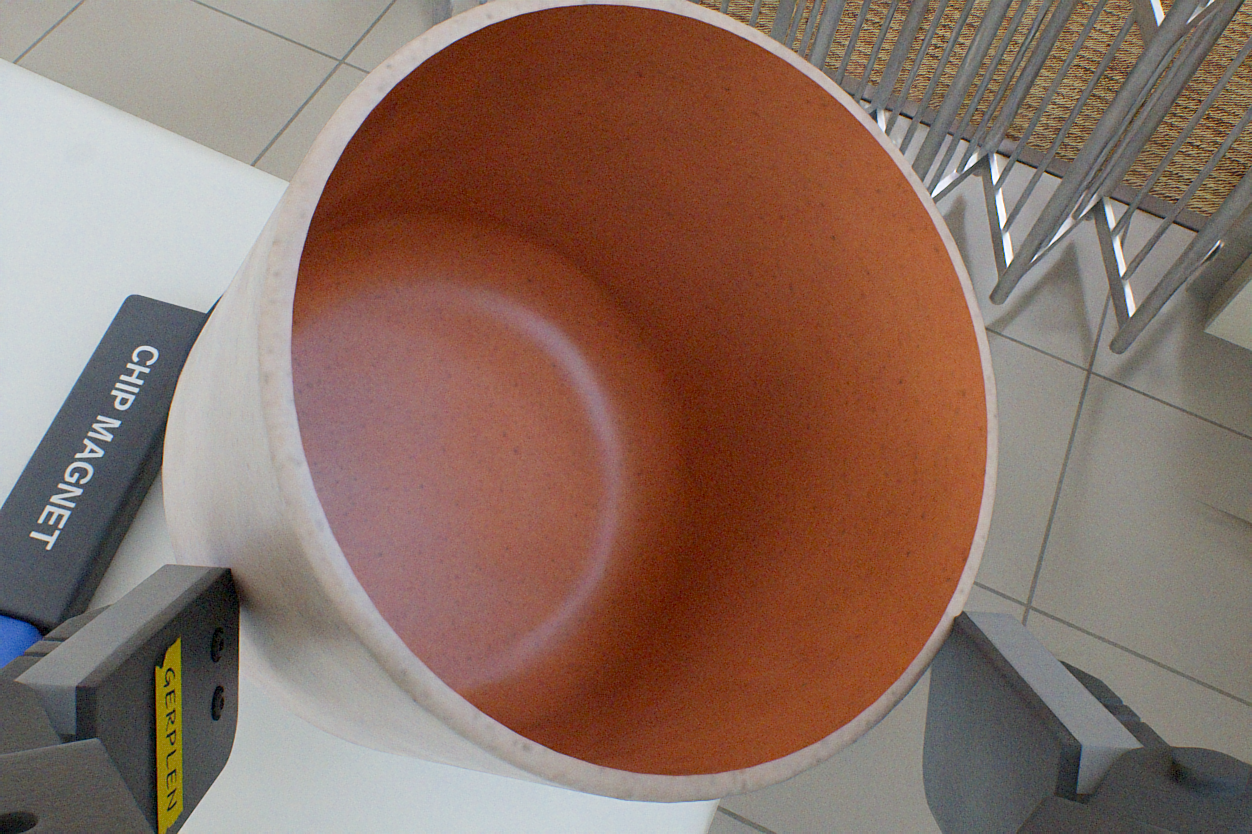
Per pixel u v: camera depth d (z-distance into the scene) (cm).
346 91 142.3
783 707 13.4
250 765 28.5
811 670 13.8
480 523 19.1
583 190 17.2
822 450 16.3
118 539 30.6
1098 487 125.5
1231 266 136.1
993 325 135.3
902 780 106.5
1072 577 119.4
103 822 6.4
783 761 11.5
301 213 10.5
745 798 104.0
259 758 28.6
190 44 143.3
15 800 6.6
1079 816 7.1
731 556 17.8
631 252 18.3
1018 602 117.2
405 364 19.0
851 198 14.4
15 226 35.9
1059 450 127.3
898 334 14.7
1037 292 138.7
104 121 38.4
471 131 15.3
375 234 18.6
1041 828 7.0
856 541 15.0
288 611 11.6
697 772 11.5
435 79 12.6
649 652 18.2
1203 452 129.5
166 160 37.9
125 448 31.1
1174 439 129.9
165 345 32.9
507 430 19.6
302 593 10.8
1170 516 124.6
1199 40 120.1
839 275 15.3
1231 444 130.5
